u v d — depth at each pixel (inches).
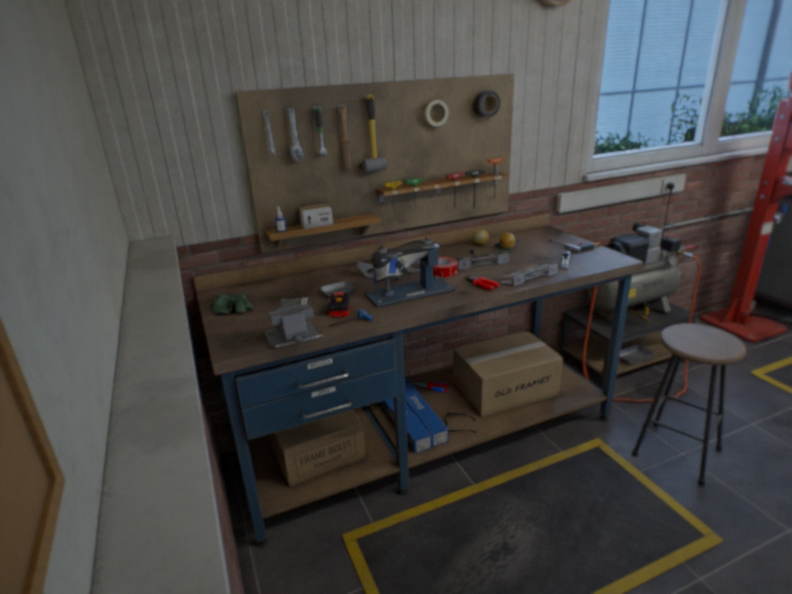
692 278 143.74
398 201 98.09
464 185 102.51
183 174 82.97
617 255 96.94
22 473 20.87
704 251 141.57
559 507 88.37
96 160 66.42
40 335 28.58
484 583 76.27
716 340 89.13
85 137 61.33
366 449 94.61
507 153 103.74
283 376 73.11
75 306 38.08
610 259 95.26
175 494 33.41
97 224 56.13
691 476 93.72
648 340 130.03
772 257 142.67
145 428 39.71
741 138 133.62
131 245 81.59
